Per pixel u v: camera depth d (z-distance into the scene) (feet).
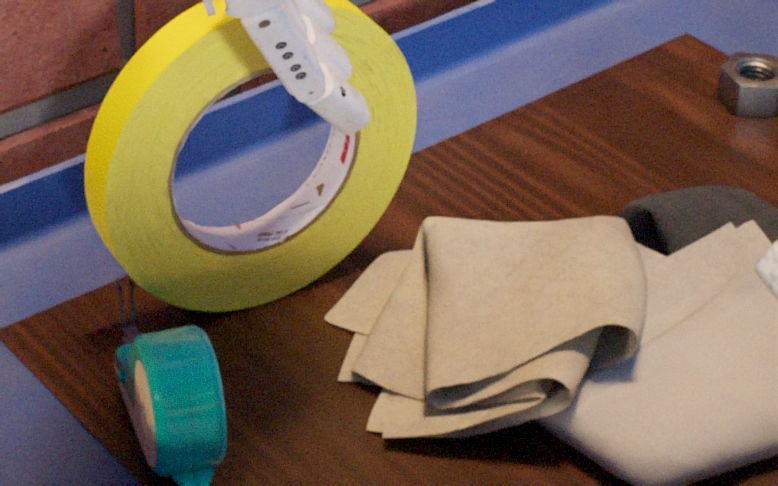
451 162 2.718
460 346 2.236
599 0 3.084
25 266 2.534
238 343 2.379
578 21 3.056
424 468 2.168
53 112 2.858
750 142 2.736
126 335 2.391
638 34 3.023
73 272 2.520
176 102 2.240
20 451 2.215
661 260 2.376
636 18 3.067
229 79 2.261
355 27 2.314
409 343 2.309
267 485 2.152
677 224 2.393
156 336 2.086
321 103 2.061
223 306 2.416
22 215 2.553
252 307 2.442
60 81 2.821
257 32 1.928
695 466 2.082
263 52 1.961
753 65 2.839
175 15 2.901
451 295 2.318
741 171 2.672
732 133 2.759
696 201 2.435
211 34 2.220
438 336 2.265
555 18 3.036
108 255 2.551
